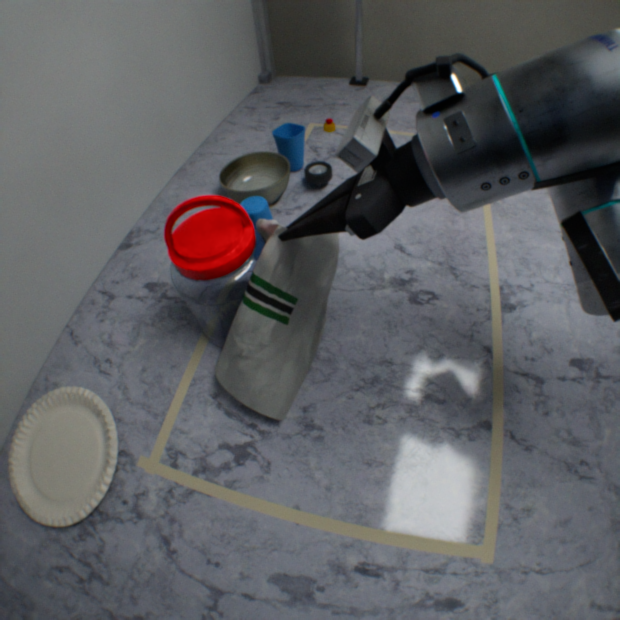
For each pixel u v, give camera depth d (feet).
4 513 1.287
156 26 2.037
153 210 2.542
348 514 1.351
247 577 1.211
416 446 1.499
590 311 0.931
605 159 0.674
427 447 1.492
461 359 1.725
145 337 1.894
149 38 2.023
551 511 1.264
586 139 0.640
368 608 1.123
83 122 1.754
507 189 0.828
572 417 1.497
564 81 0.605
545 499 1.299
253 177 2.580
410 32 3.706
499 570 1.155
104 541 1.271
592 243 0.855
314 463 1.483
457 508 1.329
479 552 1.210
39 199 1.603
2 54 1.057
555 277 1.986
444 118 0.795
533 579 1.107
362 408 1.617
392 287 2.001
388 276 2.047
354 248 2.185
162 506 1.380
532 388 1.605
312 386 1.692
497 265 2.059
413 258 2.117
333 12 3.695
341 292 1.999
